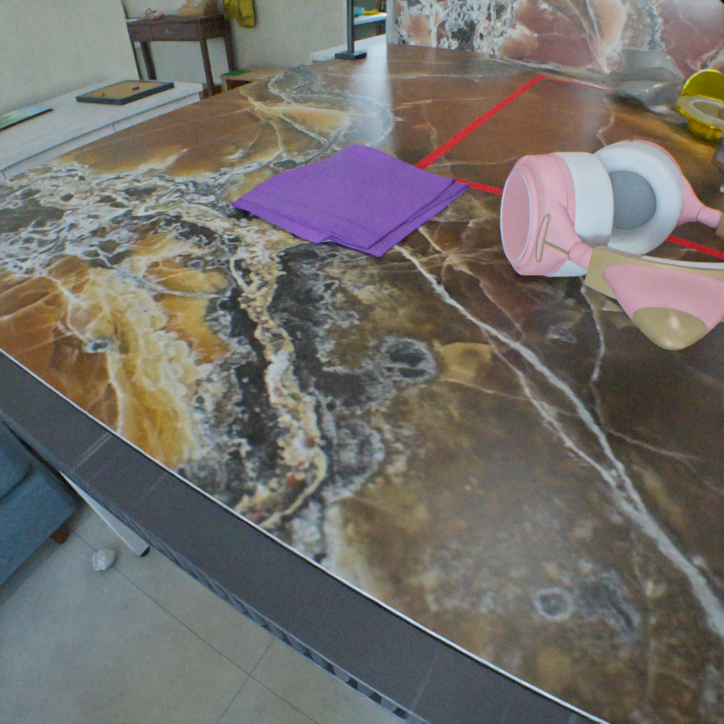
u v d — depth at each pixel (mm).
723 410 255
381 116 663
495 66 967
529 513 213
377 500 219
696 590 182
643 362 285
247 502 219
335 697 842
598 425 250
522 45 1043
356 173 482
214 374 281
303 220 408
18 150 937
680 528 204
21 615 930
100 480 231
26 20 1134
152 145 596
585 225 290
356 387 272
